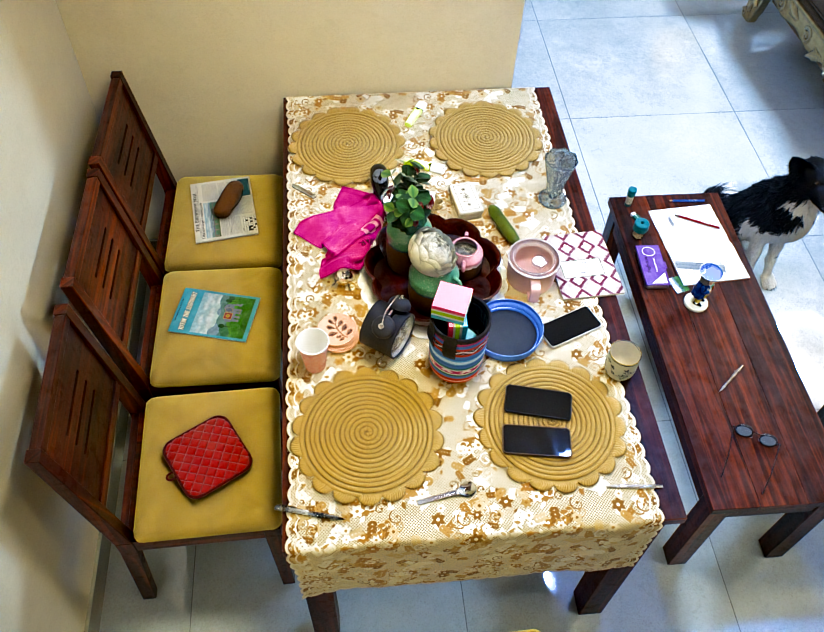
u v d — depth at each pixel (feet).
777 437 7.181
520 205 7.490
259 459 6.799
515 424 6.031
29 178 6.507
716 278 7.703
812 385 9.280
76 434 5.936
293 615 7.560
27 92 6.573
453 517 5.594
